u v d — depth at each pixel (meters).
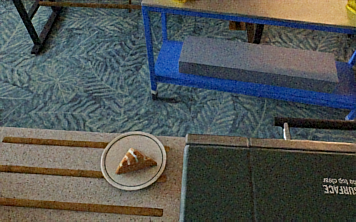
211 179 0.394
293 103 2.003
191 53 1.834
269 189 0.385
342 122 0.466
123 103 2.013
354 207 0.371
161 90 2.080
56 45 2.372
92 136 0.779
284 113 1.953
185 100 2.025
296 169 0.402
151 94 2.059
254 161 0.410
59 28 2.501
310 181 0.391
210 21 2.544
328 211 0.368
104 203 0.672
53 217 0.654
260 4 1.435
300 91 1.777
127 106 1.997
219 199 0.378
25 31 2.480
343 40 2.385
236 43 1.887
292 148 0.427
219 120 1.923
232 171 0.401
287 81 1.753
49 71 2.199
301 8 1.413
